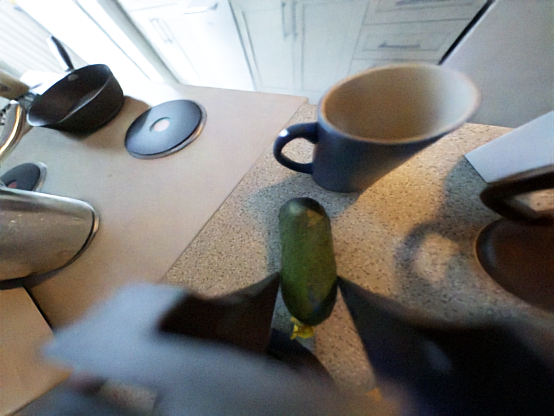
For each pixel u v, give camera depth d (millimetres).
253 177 197
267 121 233
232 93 275
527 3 500
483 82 711
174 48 1336
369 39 794
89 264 220
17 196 183
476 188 138
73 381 93
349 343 123
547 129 99
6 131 206
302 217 118
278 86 1280
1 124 429
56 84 362
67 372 155
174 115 279
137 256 205
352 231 149
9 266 172
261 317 79
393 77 93
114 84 312
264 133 226
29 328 176
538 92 672
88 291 205
